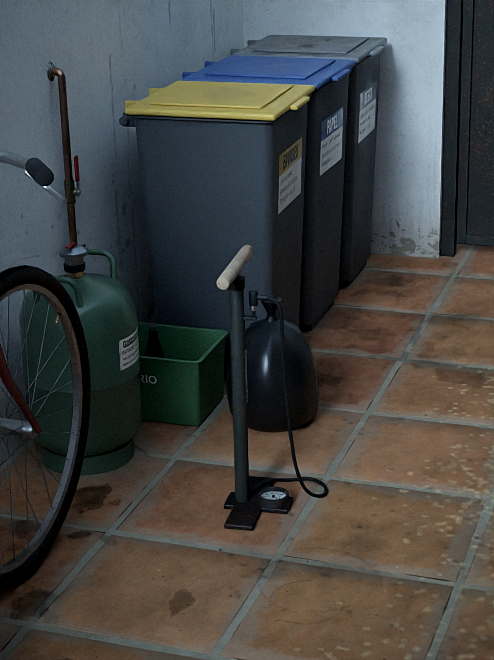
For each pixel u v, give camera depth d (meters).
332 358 4.297
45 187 2.527
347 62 4.464
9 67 3.510
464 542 3.215
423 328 4.523
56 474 3.595
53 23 3.713
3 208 3.548
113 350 3.472
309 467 3.599
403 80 5.014
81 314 3.419
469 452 3.656
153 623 2.929
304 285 4.425
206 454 3.685
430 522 3.308
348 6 4.987
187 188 3.926
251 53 4.670
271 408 3.734
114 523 3.345
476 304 4.722
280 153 3.898
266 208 3.882
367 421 3.854
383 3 4.942
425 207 5.151
